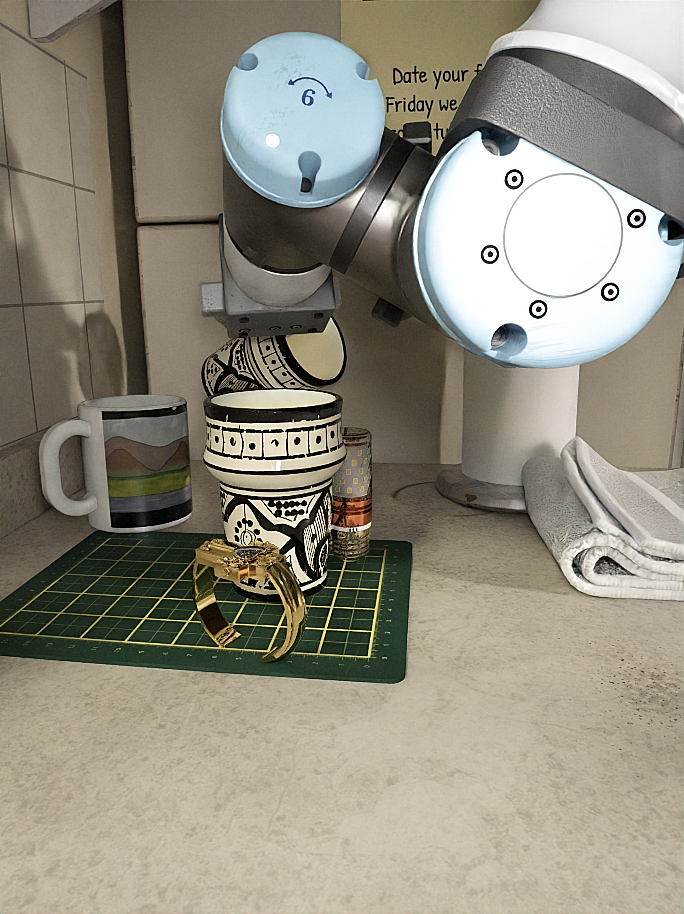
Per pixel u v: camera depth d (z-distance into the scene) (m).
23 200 0.531
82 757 0.256
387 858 0.209
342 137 0.239
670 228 0.176
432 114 0.630
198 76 0.645
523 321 0.152
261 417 0.342
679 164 0.141
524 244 0.147
